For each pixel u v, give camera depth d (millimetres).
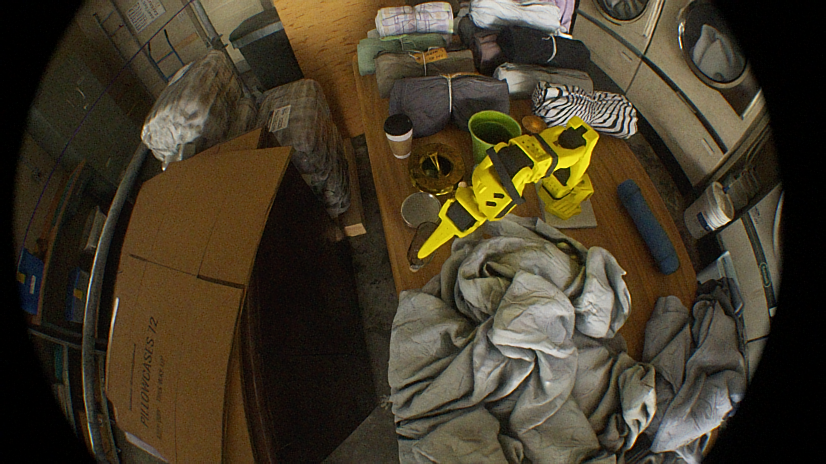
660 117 1249
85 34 907
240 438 281
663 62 992
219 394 309
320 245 882
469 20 758
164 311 392
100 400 835
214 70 744
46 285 639
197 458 244
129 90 2055
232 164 548
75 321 946
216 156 577
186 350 350
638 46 1157
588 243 478
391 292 1256
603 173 551
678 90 952
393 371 383
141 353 348
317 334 646
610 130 552
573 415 250
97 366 993
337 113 1594
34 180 682
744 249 600
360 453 898
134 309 400
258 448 282
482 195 297
